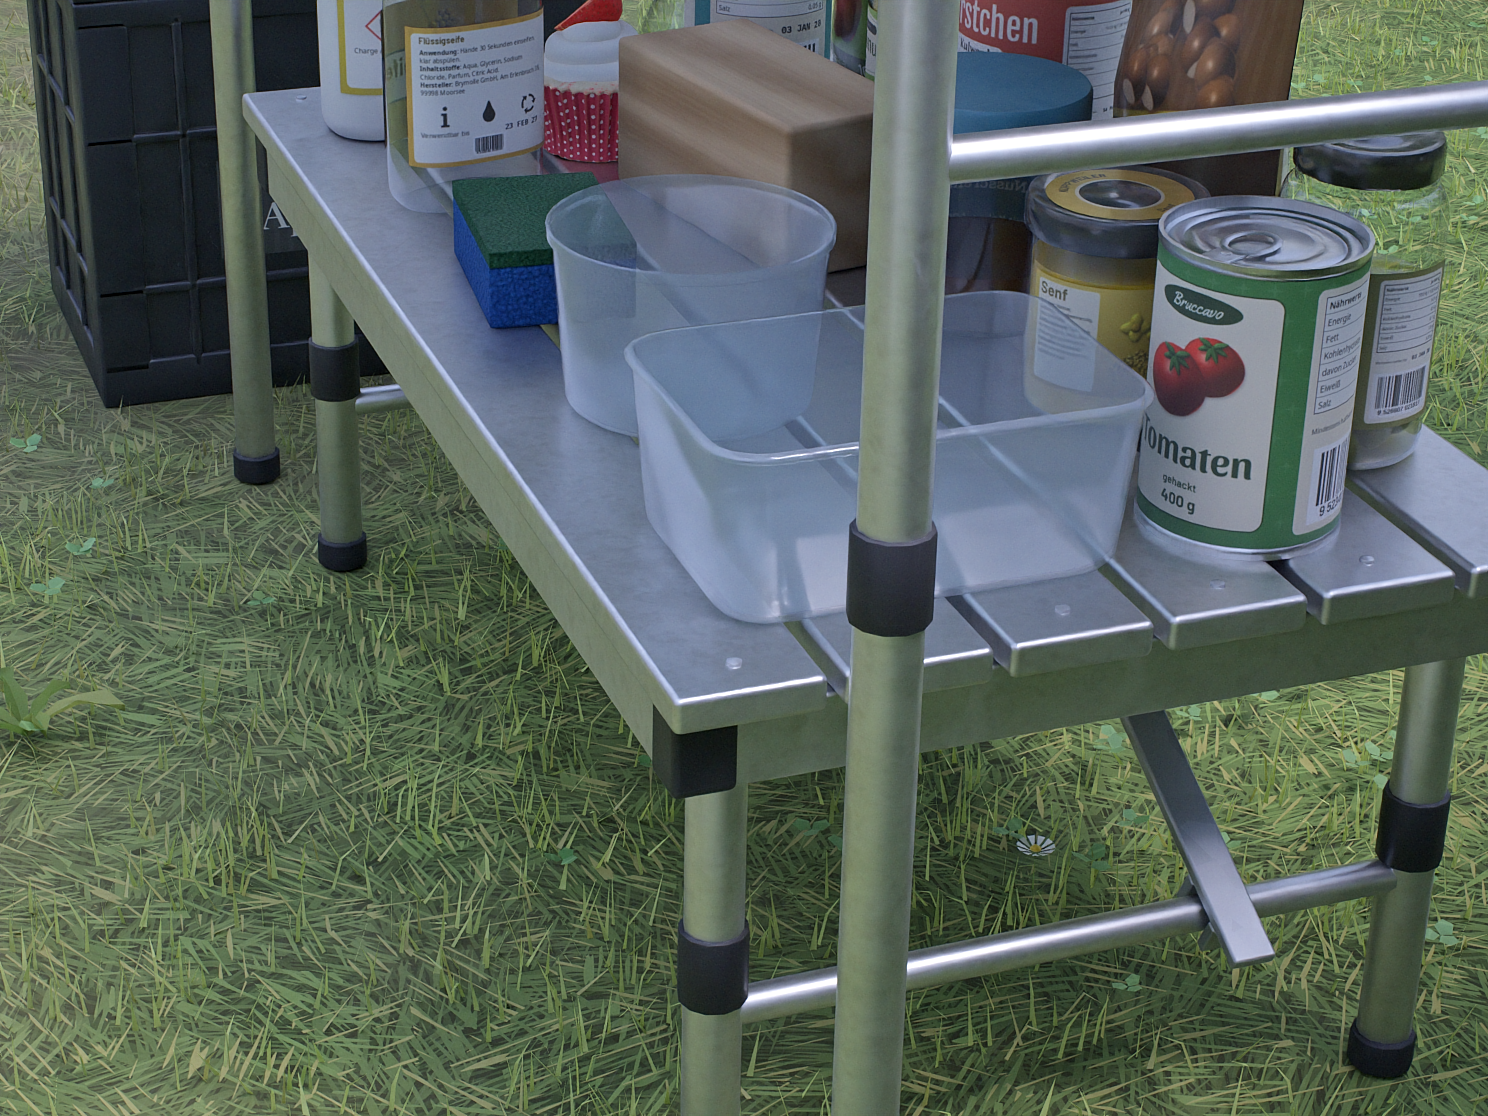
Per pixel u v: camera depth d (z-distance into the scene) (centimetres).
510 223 124.7
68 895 129.8
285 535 161.8
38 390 178.5
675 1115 116.9
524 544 112.4
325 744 141.9
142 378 176.2
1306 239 104.4
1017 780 140.3
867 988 92.5
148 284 174.1
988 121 118.5
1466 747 144.1
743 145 128.8
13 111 225.0
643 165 137.1
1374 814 135.7
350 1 140.6
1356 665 106.9
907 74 79.4
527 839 134.7
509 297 122.7
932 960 109.6
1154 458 106.4
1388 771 141.9
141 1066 118.9
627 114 137.4
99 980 124.1
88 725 140.8
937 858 134.1
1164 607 102.3
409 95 132.5
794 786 139.4
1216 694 105.2
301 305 178.1
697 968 105.2
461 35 131.5
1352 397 105.1
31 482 167.0
